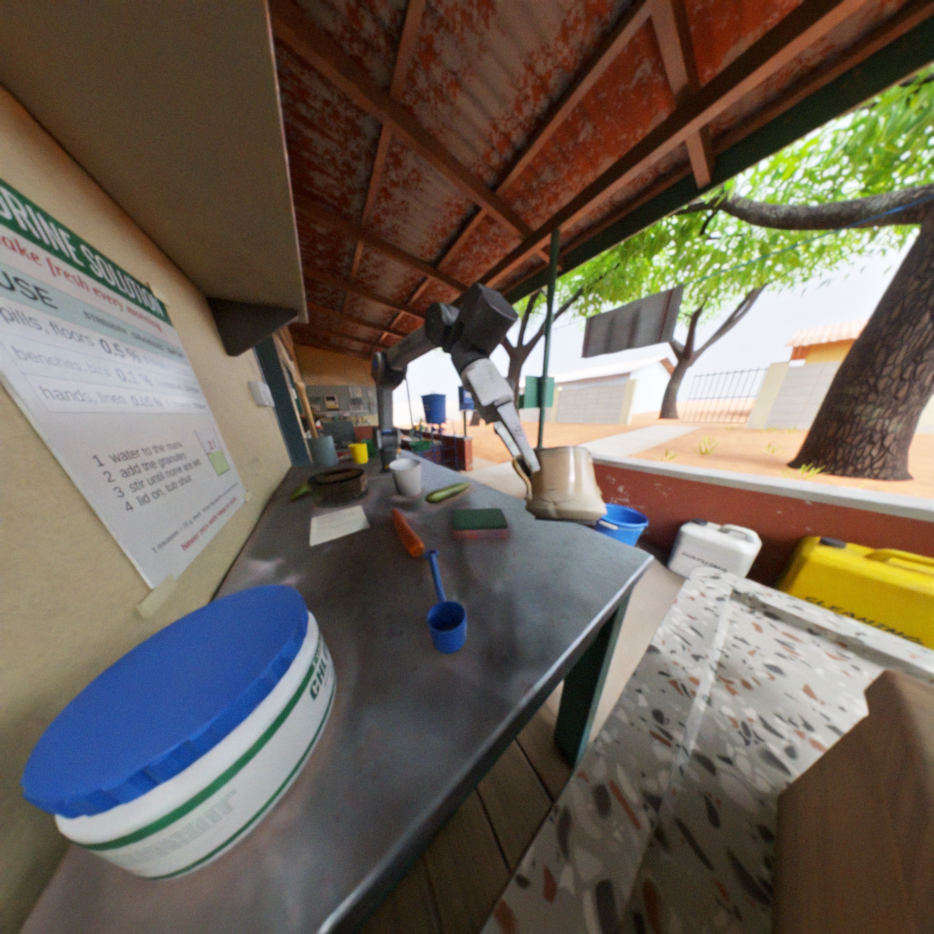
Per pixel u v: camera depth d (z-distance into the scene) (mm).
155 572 203
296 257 405
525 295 2257
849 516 798
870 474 2096
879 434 2017
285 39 834
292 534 402
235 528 373
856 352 2053
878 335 1924
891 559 698
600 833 100
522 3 794
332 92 1044
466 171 1270
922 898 53
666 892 96
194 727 93
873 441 2045
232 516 374
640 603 960
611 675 714
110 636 159
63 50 170
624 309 1235
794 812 102
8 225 161
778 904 89
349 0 813
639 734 129
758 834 108
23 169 186
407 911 316
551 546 330
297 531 412
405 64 919
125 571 181
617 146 1160
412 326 3527
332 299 2890
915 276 1766
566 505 205
